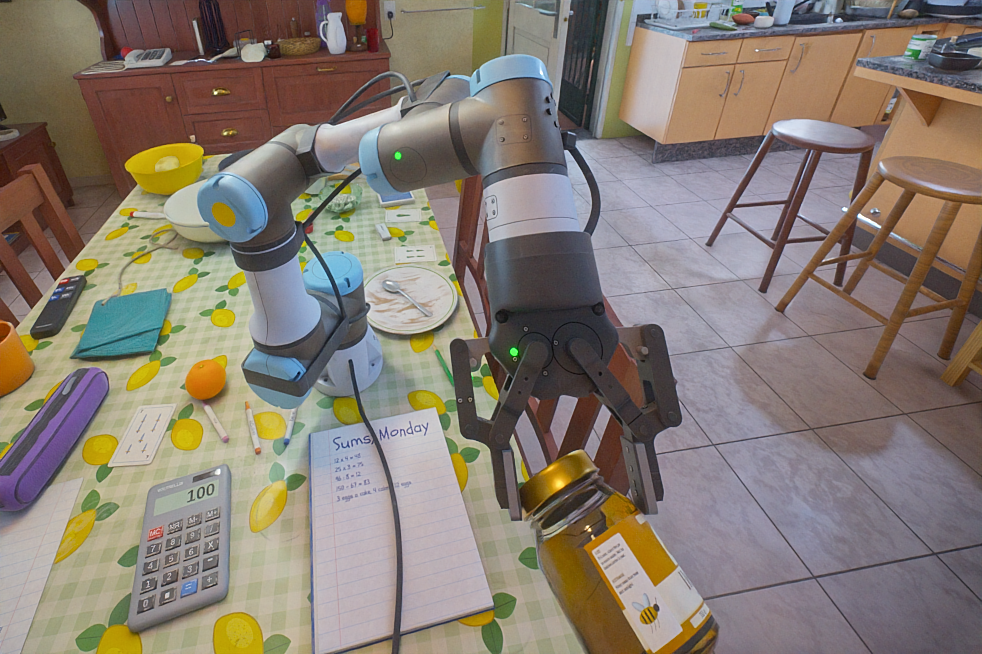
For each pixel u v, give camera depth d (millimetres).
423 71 3111
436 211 2664
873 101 3025
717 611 1046
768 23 2705
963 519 1187
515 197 308
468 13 2977
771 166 2996
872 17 2909
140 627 476
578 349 284
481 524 554
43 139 2648
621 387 278
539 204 302
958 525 1176
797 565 1116
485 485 594
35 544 554
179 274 1014
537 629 468
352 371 700
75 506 592
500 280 299
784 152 3176
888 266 2075
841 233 1637
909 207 1980
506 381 312
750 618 1033
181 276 1007
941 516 1195
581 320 297
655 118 3026
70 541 556
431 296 907
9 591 514
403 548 530
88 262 1068
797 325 1789
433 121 358
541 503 272
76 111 2938
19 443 615
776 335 1749
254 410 705
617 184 2865
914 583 1076
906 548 1137
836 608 1043
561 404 1527
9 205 1077
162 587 501
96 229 2641
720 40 2692
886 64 1787
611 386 280
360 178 1400
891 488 1259
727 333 1768
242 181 455
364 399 714
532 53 2702
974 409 1453
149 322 853
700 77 2783
